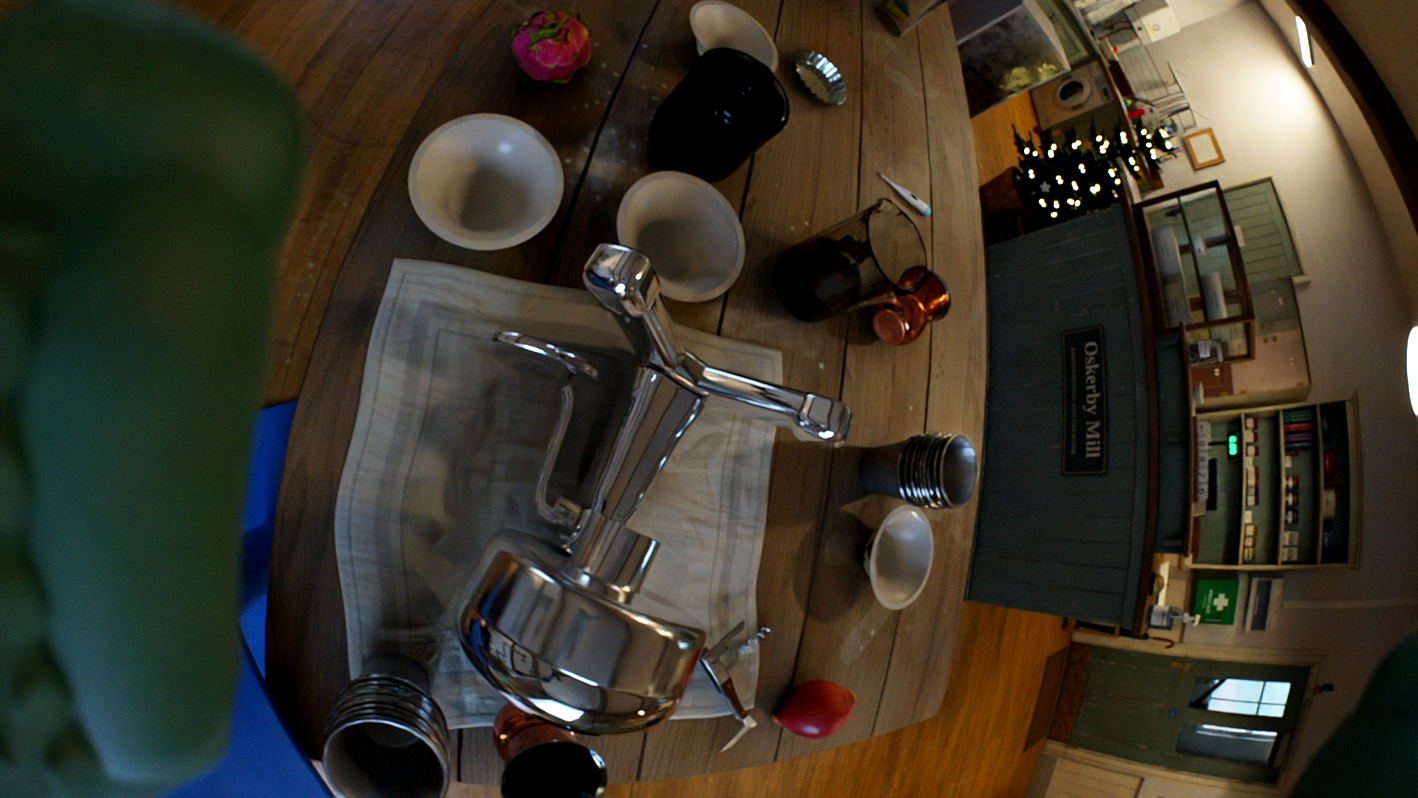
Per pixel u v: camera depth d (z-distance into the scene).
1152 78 2.908
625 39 0.474
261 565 0.552
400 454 0.332
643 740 0.406
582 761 0.306
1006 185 2.293
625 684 0.226
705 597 0.456
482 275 0.379
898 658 0.598
